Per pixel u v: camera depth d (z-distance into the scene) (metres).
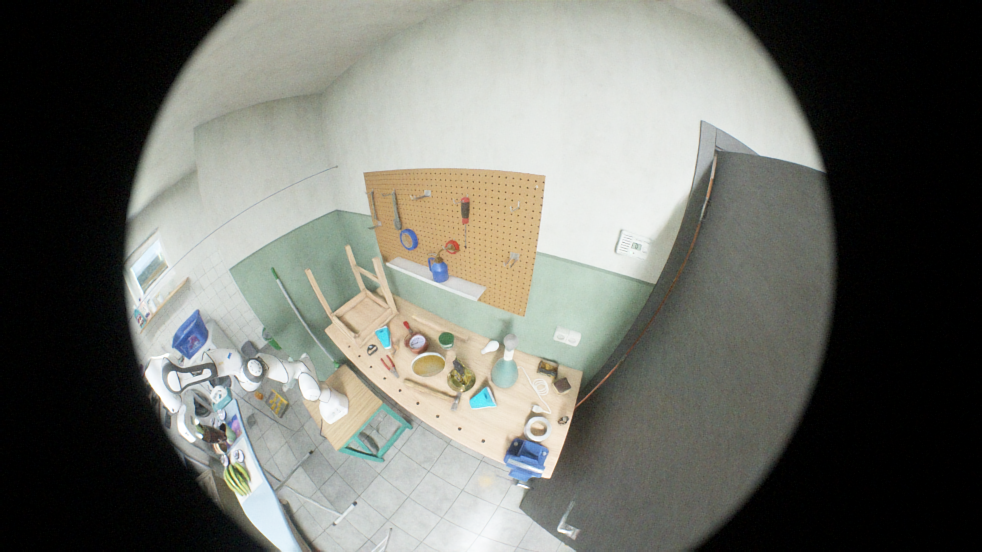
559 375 0.922
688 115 0.253
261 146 0.634
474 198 0.728
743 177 0.153
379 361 0.981
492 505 0.743
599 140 0.450
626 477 0.239
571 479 0.495
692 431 0.153
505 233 0.740
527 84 0.451
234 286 1.204
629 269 0.584
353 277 1.709
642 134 0.372
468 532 0.533
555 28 0.296
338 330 1.132
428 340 1.134
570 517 0.272
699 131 0.255
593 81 0.359
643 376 0.495
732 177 0.196
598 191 0.528
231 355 0.302
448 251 0.887
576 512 0.275
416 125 0.696
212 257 0.872
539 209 0.632
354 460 0.915
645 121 0.346
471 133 0.623
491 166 0.657
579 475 0.467
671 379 0.330
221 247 0.548
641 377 0.505
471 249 0.857
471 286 0.929
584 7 0.202
